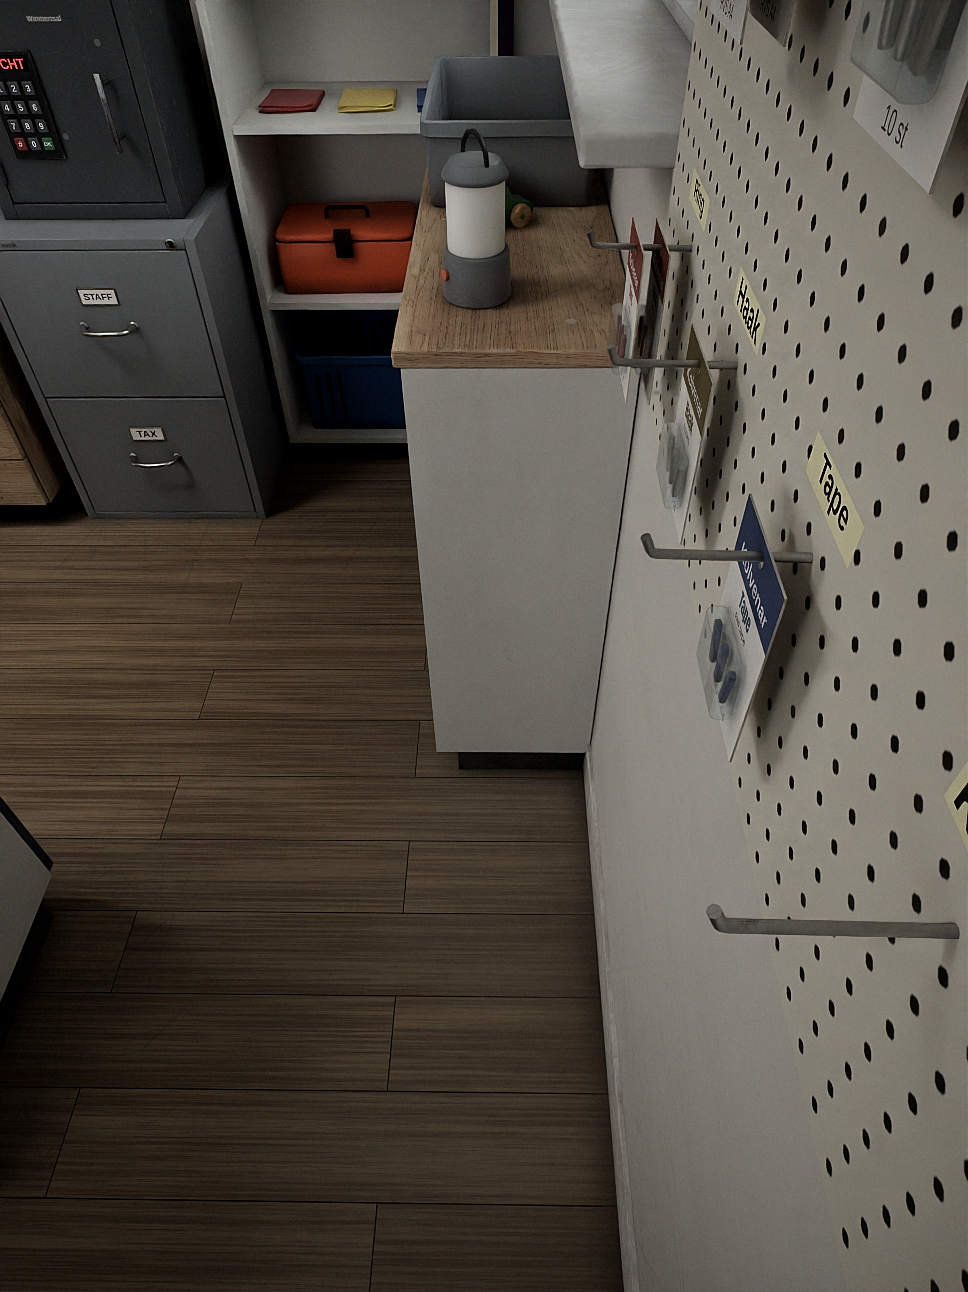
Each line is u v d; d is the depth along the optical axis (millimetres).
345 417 2341
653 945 909
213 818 1557
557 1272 1083
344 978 1349
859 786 332
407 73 1964
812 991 381
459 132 1209
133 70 1538
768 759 445
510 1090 1232
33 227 1706
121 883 1468
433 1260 1093
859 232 333
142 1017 1310
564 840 1518
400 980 1345
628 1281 1030
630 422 1047
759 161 464
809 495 387
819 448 373
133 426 1976
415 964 1363
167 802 1582
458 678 1414
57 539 2127
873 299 321
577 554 1207
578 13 1075
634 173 1058
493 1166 1166
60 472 2146
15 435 1953
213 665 1823
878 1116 314
